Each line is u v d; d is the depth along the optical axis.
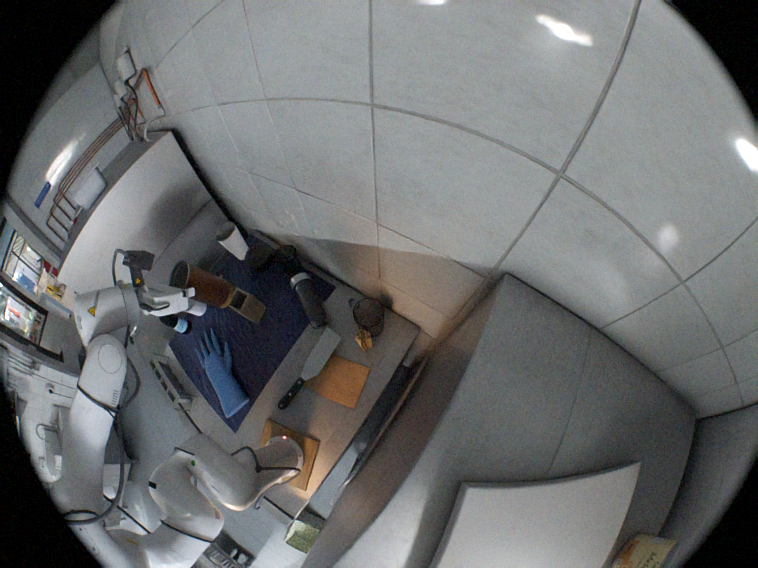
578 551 0.088
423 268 0.414
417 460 0.195
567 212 0.175
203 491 0.940
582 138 0.114
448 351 0.437
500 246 0.269
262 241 0.811
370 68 0.155
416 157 0.229
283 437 0.507
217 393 0.532
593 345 0.246
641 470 0.139
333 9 0.097
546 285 0.269
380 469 0.314
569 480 0.153
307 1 0.087
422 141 0.207
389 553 0.138
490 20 0.073
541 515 0.135
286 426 0.537
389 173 0.269
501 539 0.127
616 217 0.140
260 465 0.321
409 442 0.269
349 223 0.422
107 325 0.163
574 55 0.063
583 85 0.079
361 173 0.294
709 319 0.087
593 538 0.093
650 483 0.117
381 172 0.274
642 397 0.200
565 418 0.205
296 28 0.121
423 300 0.524
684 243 0.090
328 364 0.621
